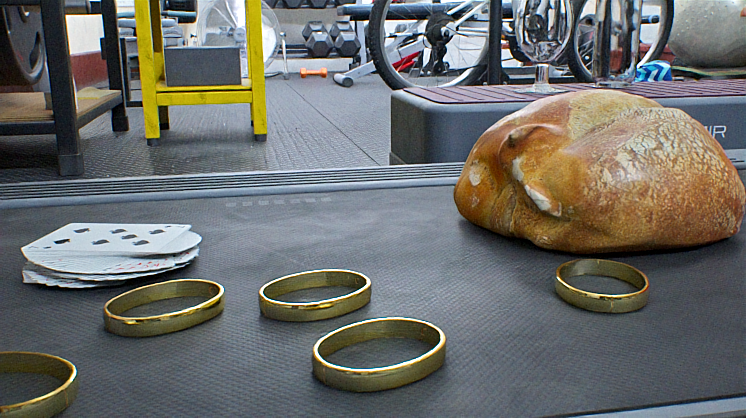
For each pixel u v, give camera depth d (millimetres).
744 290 408
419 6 3872
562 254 478
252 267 459
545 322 367
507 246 497
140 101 2790
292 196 656
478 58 2979
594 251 465
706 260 462
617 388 299
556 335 351
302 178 713
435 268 452
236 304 396
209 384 306
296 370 318
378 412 282
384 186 689
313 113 2618
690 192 454
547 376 310
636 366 318
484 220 531
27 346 346
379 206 615
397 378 299
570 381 305
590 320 369
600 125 482
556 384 303
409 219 571
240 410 285
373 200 637
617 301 375
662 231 455
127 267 429
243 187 676
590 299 379
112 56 2140
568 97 519
